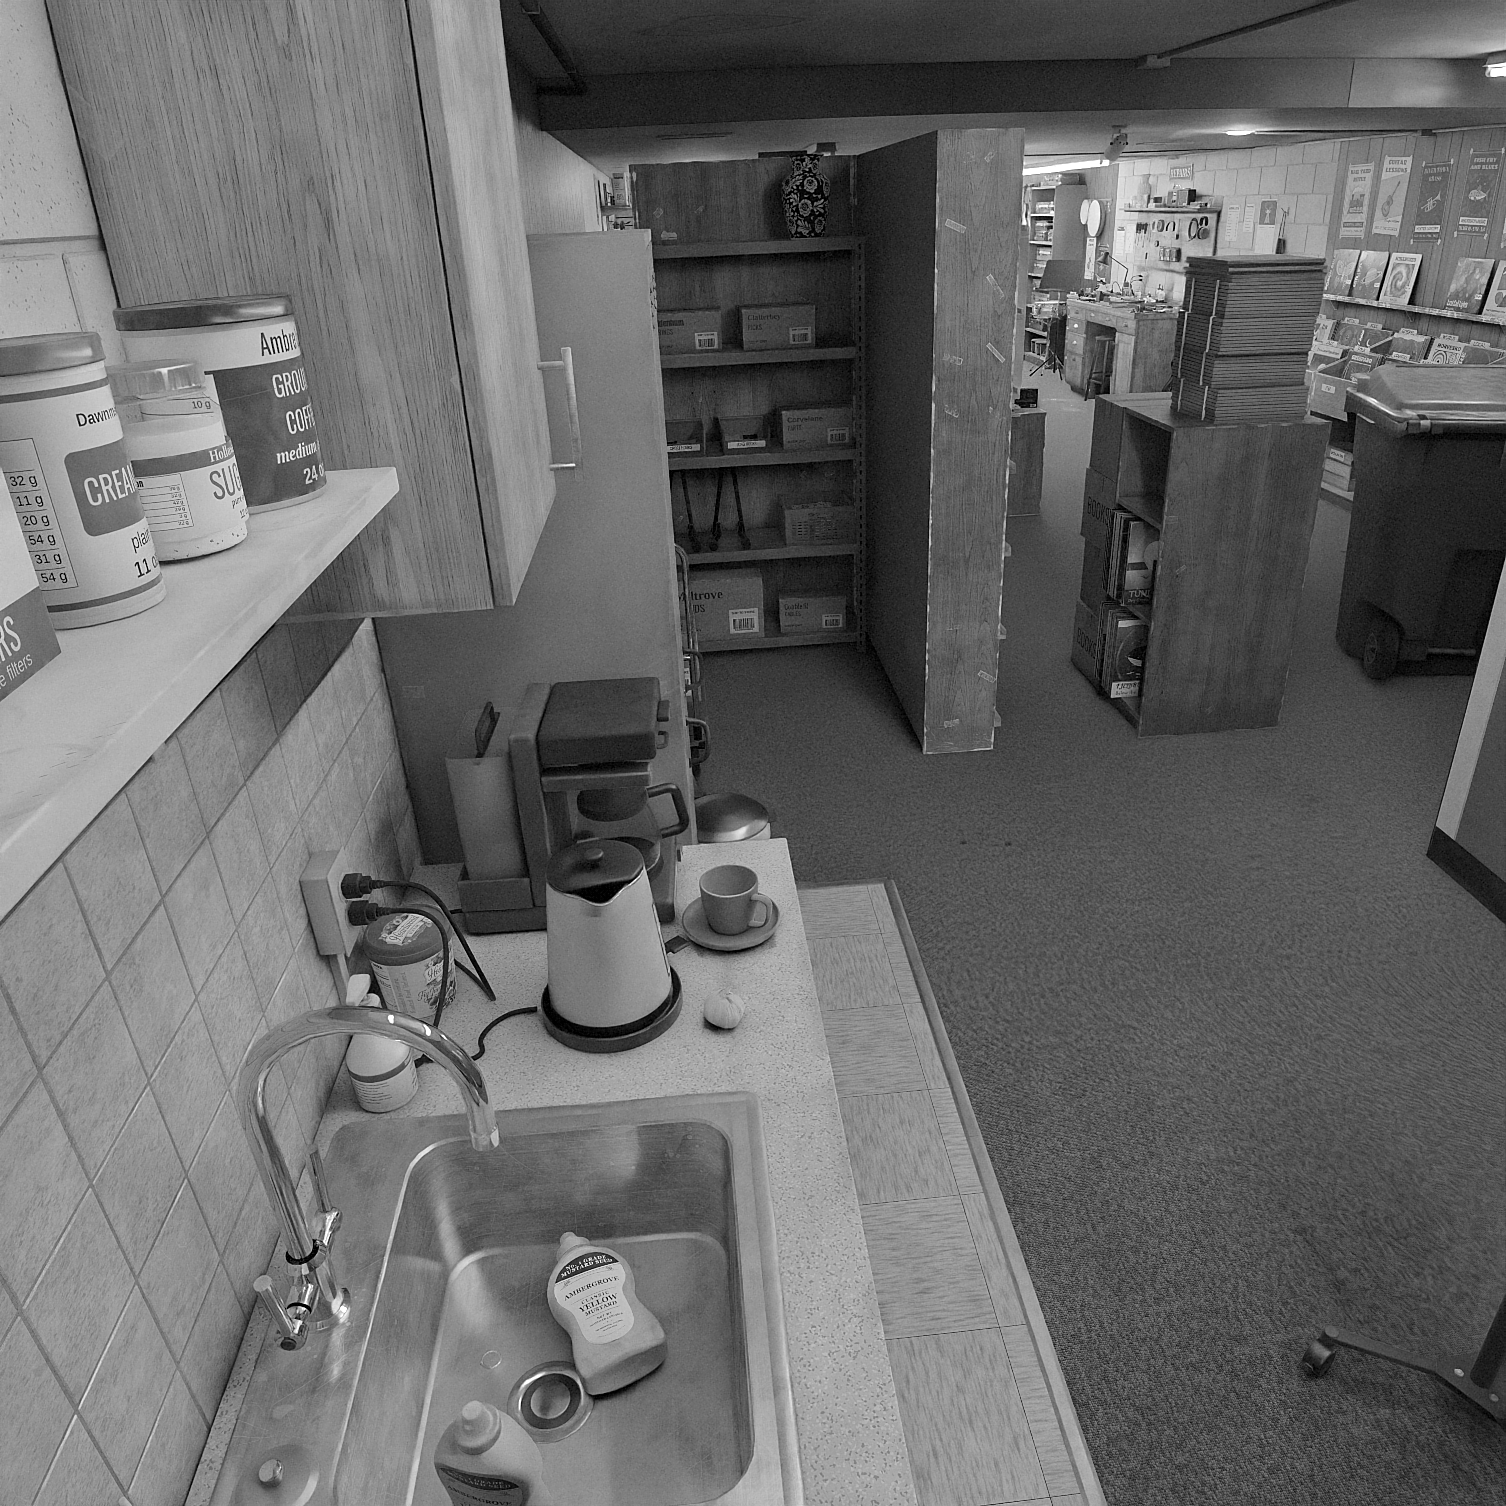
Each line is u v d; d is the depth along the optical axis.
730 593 4.771
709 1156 1.243
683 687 2.044
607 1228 1.284
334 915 1.270
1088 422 9.705
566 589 1.620
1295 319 3.461
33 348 0.536
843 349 4.336
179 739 0.983
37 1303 0.706
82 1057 0.788
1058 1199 2.197
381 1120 1.243
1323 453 3.612
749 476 4.891
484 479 1.008
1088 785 3.740
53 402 0.551
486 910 1.548
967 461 3.534
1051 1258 2.073
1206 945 2.919
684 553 3.518
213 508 0.702
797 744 4.119
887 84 4.397
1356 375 4.458
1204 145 7.995
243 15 0.829
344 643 1.478
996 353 3.389
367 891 1.284
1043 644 4.928
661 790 1.591
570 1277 1.187
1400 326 6.926
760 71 4.342
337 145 0.876
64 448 0.561
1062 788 3.729
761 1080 1.284
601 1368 1.091
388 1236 1.099
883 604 4.598
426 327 0.944
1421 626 4.263
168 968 0.930
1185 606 3.821
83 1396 0.748
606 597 1.630
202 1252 0.943
